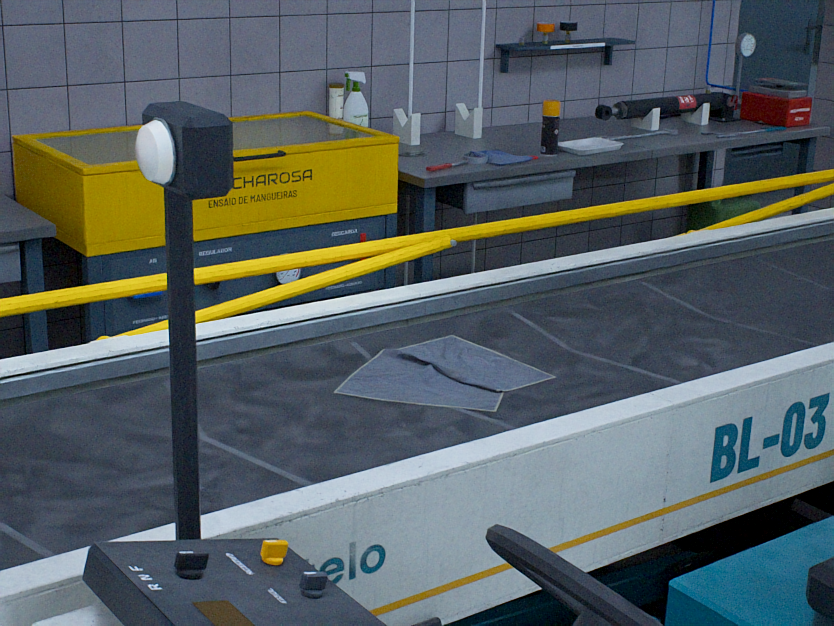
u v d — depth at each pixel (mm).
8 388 2271
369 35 4899
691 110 5532
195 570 1460
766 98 5579
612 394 2395
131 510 1902
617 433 2156
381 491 1883
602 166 5804
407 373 2465
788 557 2255
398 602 1963
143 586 1403
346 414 2269
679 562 2576
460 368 2499
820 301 2985
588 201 5812
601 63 5633
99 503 1920
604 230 5921
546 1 5360
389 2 4912
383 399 2337
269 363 2500
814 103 7238
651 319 2824
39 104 4227
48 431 2164
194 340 1519
